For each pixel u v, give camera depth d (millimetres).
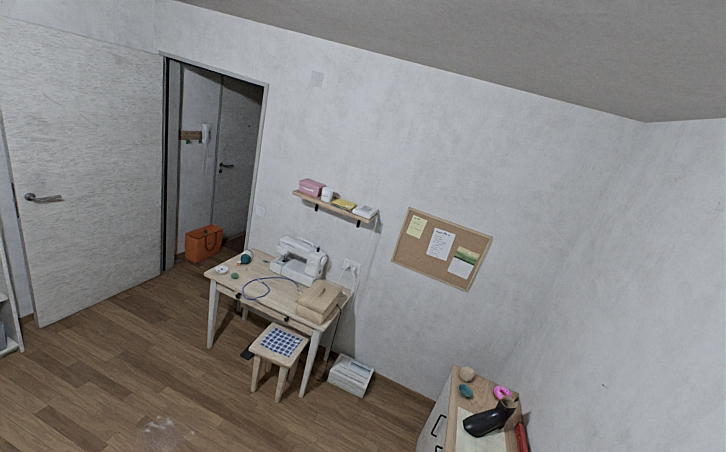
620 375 1142
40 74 1795
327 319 2120
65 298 2371
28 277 2119
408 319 2435
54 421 1798
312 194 2199
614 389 1145
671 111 1247
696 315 935
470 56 1320
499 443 1538
